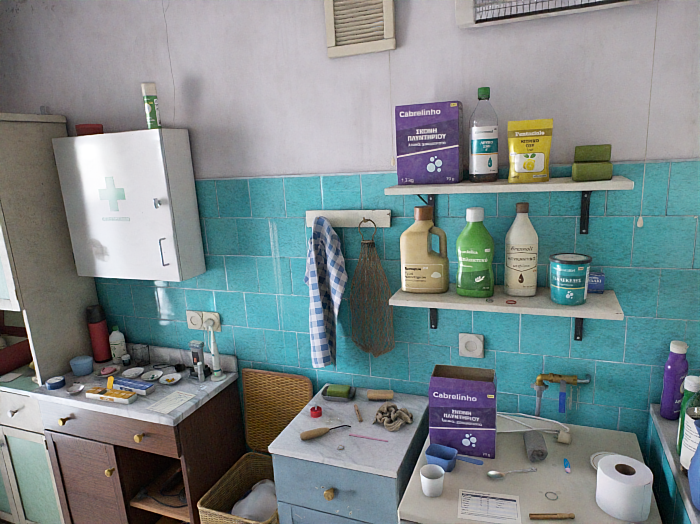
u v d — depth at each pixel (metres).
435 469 1.287
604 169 1.233
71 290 2.147
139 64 1.904
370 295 1.761
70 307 2.146
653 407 1.466
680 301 1.399
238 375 2.063
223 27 1.735
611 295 1.408
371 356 1.819
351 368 1.864
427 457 1.356
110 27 1.914
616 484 1.128
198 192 1.934
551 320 1.546
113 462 1.909
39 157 1.992
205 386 1.935
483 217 1.424
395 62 1.544
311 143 1.715
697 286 1.375
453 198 1.569
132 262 1.924
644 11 1.279
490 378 1.431
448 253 1.618
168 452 1.776
